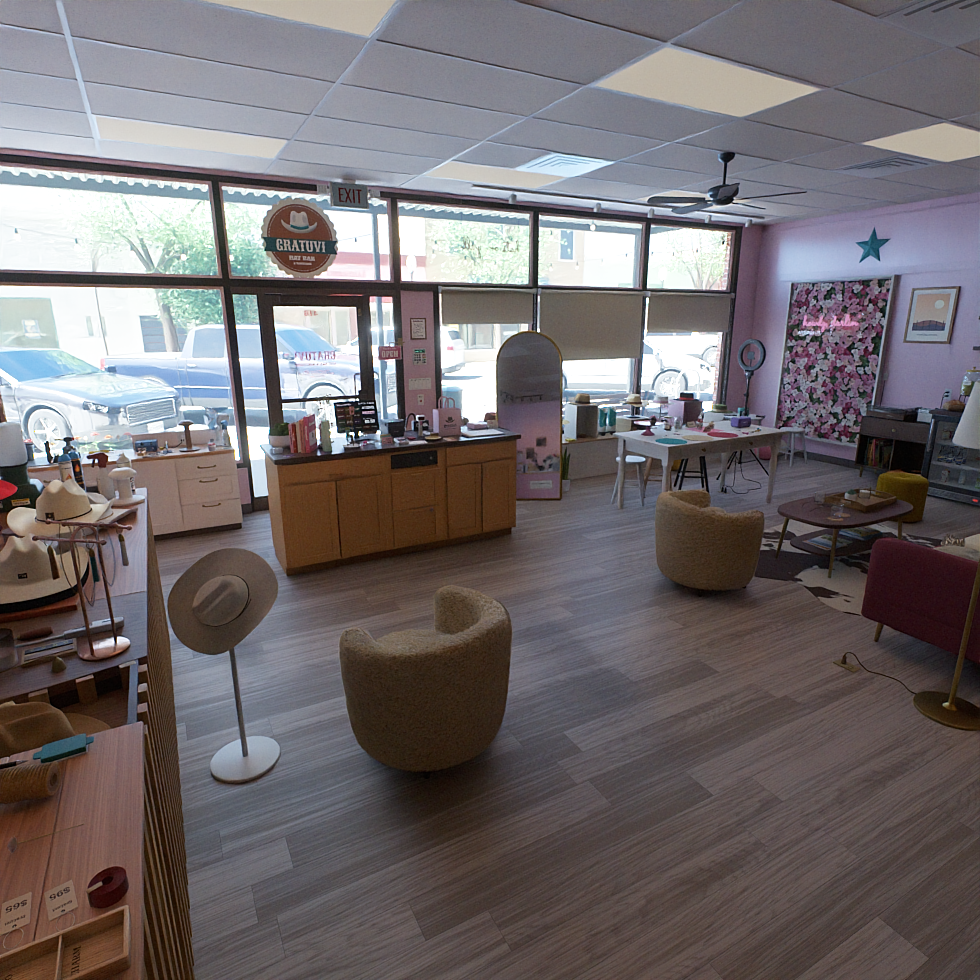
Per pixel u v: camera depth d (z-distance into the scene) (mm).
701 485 6957
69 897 912
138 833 1027
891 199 6583
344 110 3764
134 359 10874
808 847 2178
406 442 4677
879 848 2173
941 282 6624
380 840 2213
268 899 1989
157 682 2027
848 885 2031
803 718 2883
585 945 1839
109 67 3117
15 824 1046
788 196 6430
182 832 2186
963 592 3045
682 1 2492
